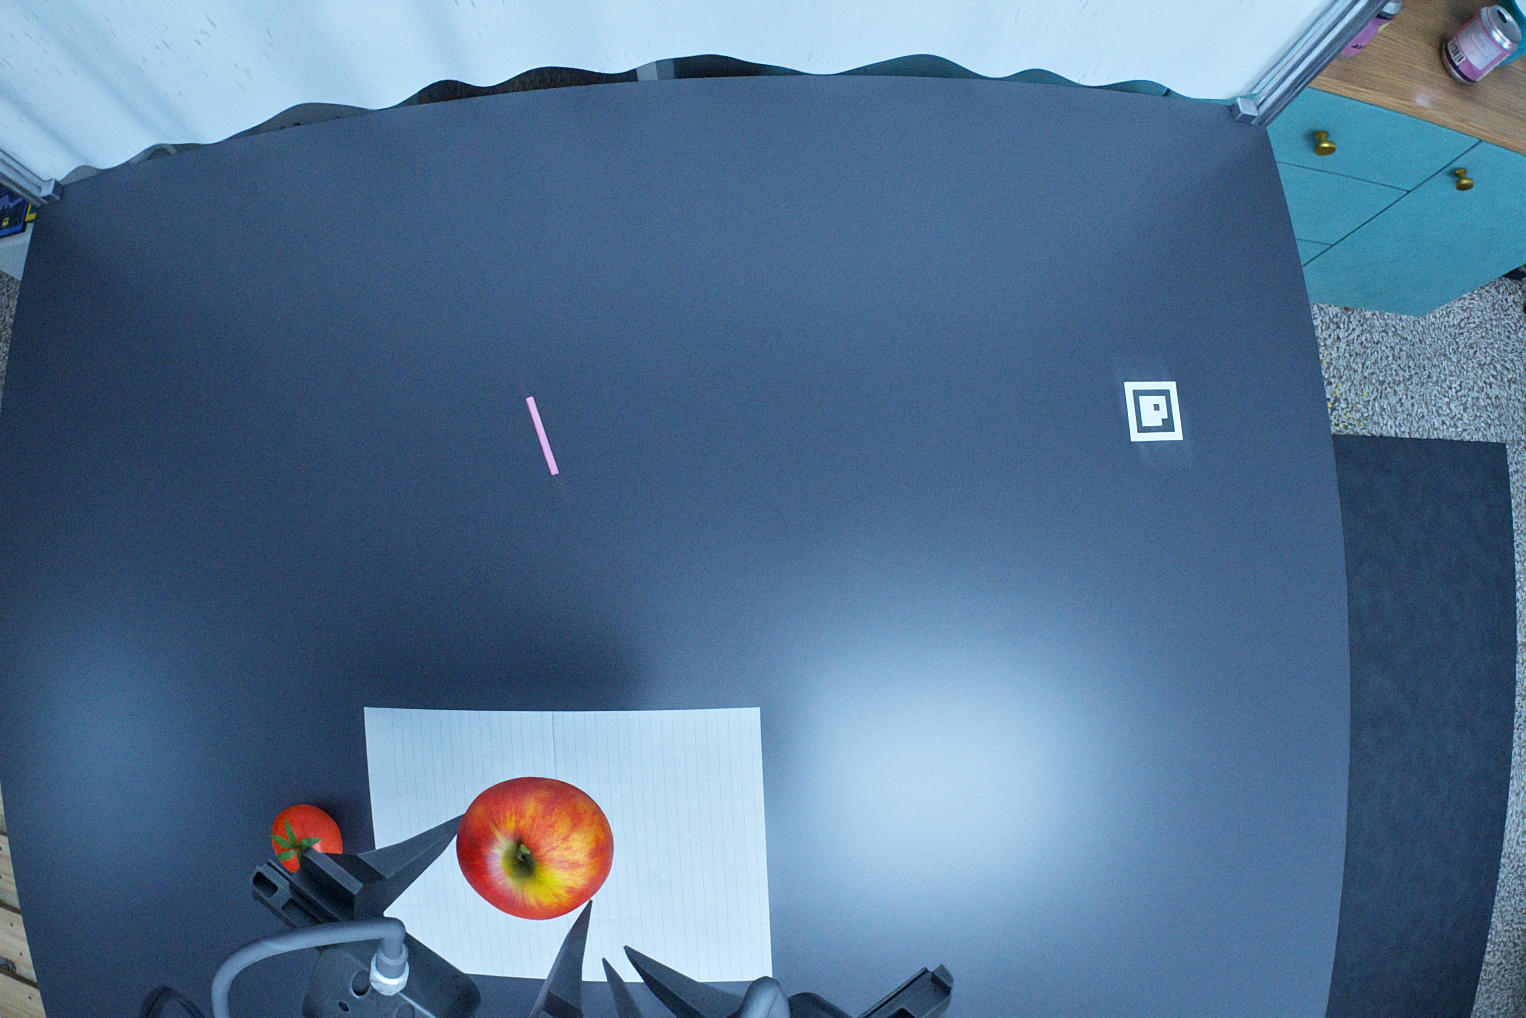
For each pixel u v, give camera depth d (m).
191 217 0.663
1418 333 1.644
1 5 0.410
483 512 0.631
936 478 0.644
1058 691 0.622
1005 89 0.698
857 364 0.655
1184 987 0.586
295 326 0.649
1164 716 0.621
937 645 0.626
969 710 0.619
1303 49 0.595
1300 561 0.642
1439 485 1.584
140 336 0.645
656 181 0.674
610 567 0.628
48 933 0.553
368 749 0.601
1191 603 0.635
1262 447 0.656
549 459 0.633
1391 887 1.443
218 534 0.621
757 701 0.616
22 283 0.650
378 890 0.311
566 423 0.643
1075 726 0.619
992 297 0.667
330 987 0.211
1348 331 1.635
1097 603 0.633
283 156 0.673
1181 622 0.632
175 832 0.581
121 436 0.631
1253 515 0.647
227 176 0.670
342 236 0.662
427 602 0.620
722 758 0.609
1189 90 0.696
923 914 0.594
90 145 0.624
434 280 0.657
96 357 0.641
